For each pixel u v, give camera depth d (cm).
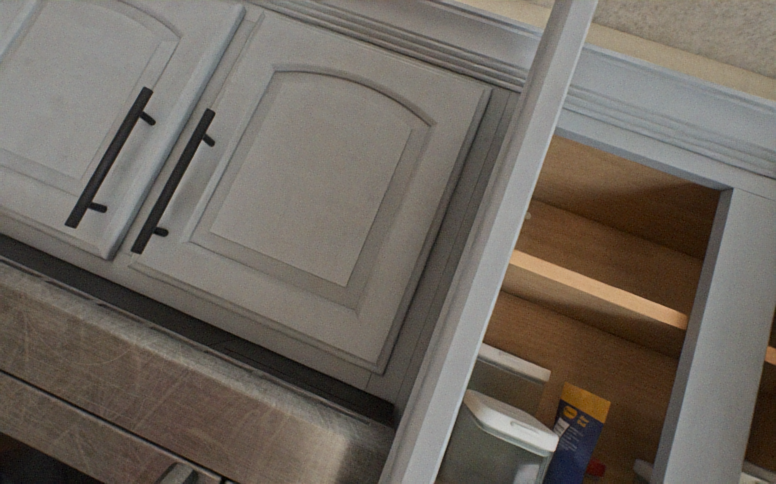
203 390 31.3
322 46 48.2
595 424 45.3
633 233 72.8
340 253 43.0
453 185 44.5
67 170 45.9
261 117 47.1
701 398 40.8
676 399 41.7
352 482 29.7
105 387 31.6
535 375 58.5
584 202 68.3
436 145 45.1
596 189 62.1
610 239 73.6
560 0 17.8
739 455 39.6
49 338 32.5
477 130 47.6
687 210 57.4
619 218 69.0
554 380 68.8
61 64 48.8
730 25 73.7
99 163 42.0
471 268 14.7
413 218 43.4
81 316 33.0
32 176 46.6
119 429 31.0
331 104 46.6
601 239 73.6
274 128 46.2
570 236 73.9
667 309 45.1
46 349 32.3
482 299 14.2
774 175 44.9
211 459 30.3
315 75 48.3
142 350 32.1
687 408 40.7
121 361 32.0
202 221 44.9
